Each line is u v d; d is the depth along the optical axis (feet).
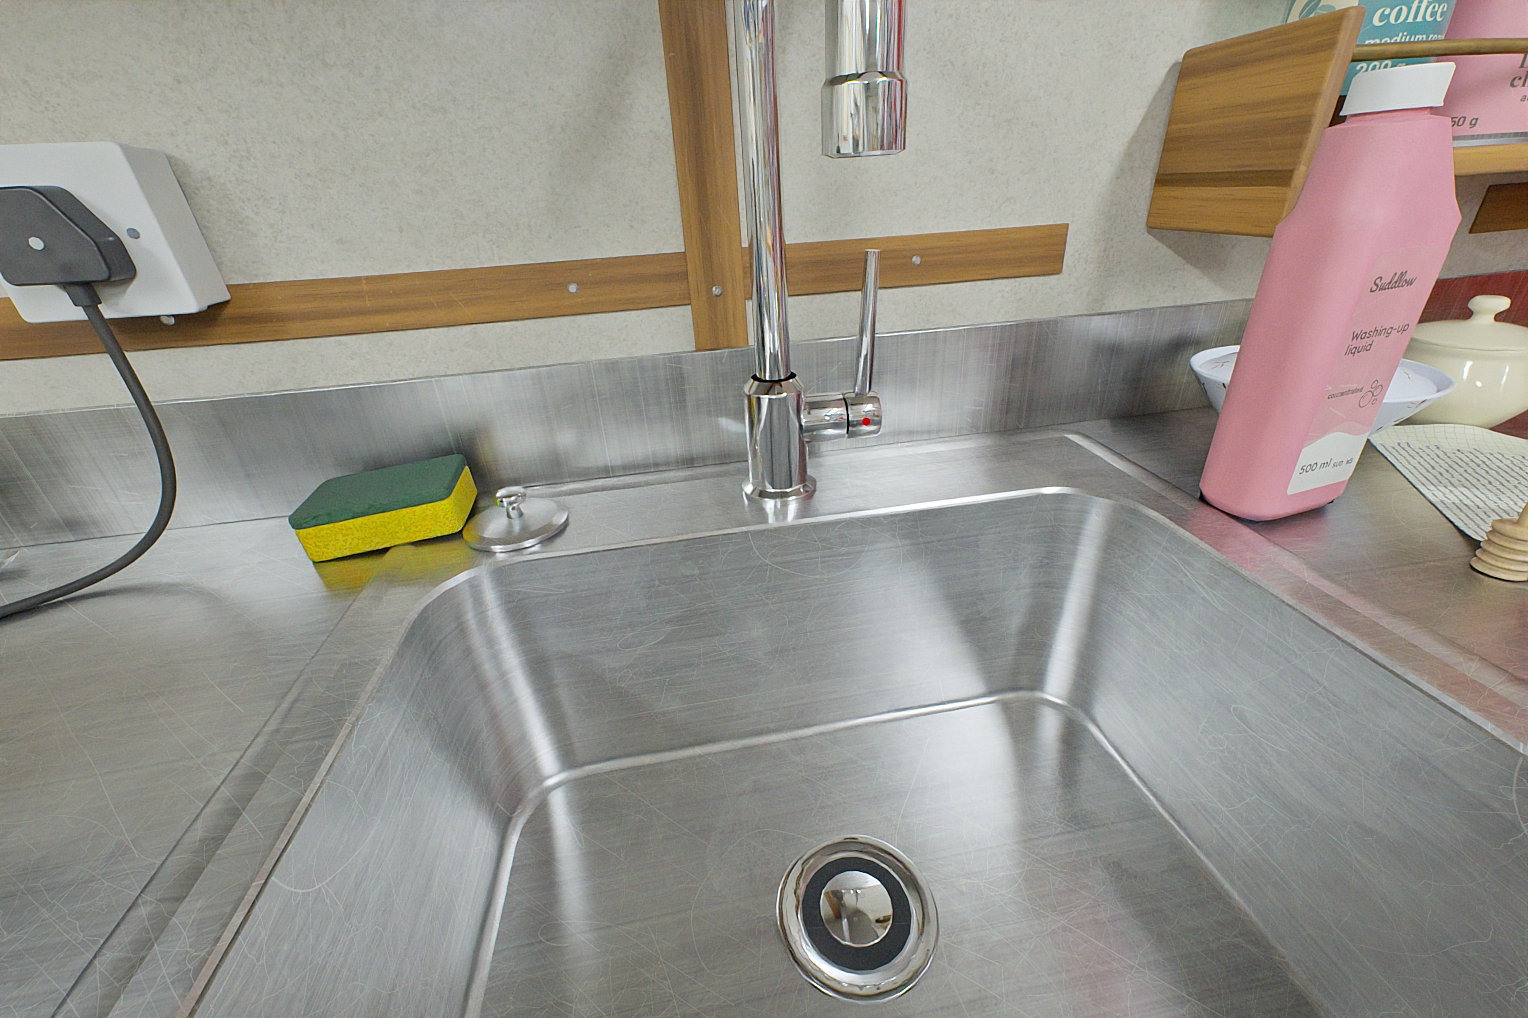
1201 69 1.376
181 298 1.214
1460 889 0.836
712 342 1.537
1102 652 1.467
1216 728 1.177
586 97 1.286
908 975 1.077
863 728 1.559
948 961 1.096
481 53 1.229
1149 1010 1.025
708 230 1.423
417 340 1.436
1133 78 1.443
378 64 1.212
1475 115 1.329
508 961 1.138
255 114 1.217
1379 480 1.380
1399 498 1.308
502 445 1.533
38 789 0.844
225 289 1.315
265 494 1.492
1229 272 1.695
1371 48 1.139
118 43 1.146
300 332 1.382
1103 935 1.121
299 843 0.762
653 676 1.431
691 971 1.105
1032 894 1.187
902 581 1.442
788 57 1.313
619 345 1.516
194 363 1.385
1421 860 0.876
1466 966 0.836
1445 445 1.506
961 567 1.454
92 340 1.329
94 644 1.115
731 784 1.436
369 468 1.505
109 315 1.209
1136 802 1.343
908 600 1.465
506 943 1.164
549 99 1.278
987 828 1.307
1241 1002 1.031
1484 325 1.495
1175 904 1.162
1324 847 1.001
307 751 0.857
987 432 1.743
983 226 1.533
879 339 1.573
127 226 1.154
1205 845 1.223
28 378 1.351
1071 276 1.627
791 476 1.399
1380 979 0.940
